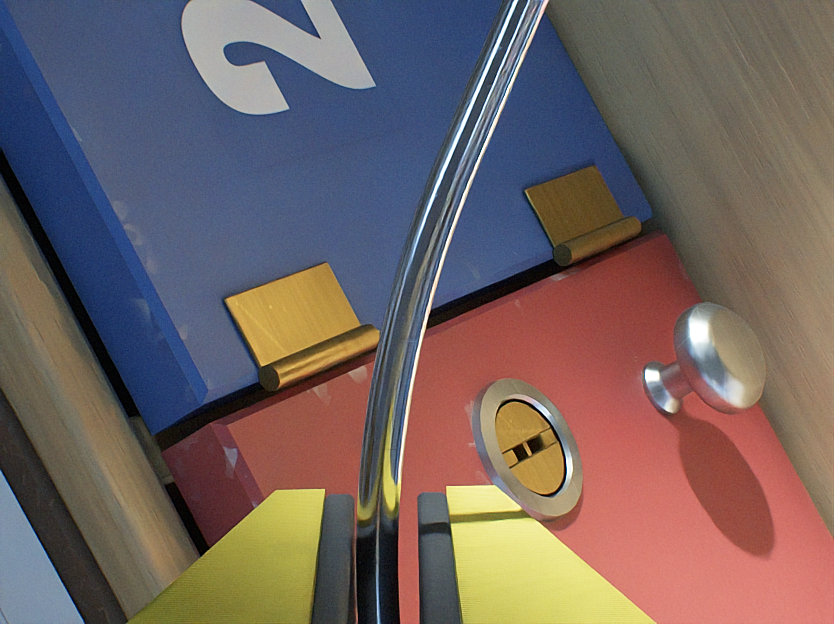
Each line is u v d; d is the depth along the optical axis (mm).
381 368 140
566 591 125
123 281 346
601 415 416
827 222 446
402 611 353
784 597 433
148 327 345
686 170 461
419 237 140
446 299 399
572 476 398
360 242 386
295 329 363
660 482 420
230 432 343
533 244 424
